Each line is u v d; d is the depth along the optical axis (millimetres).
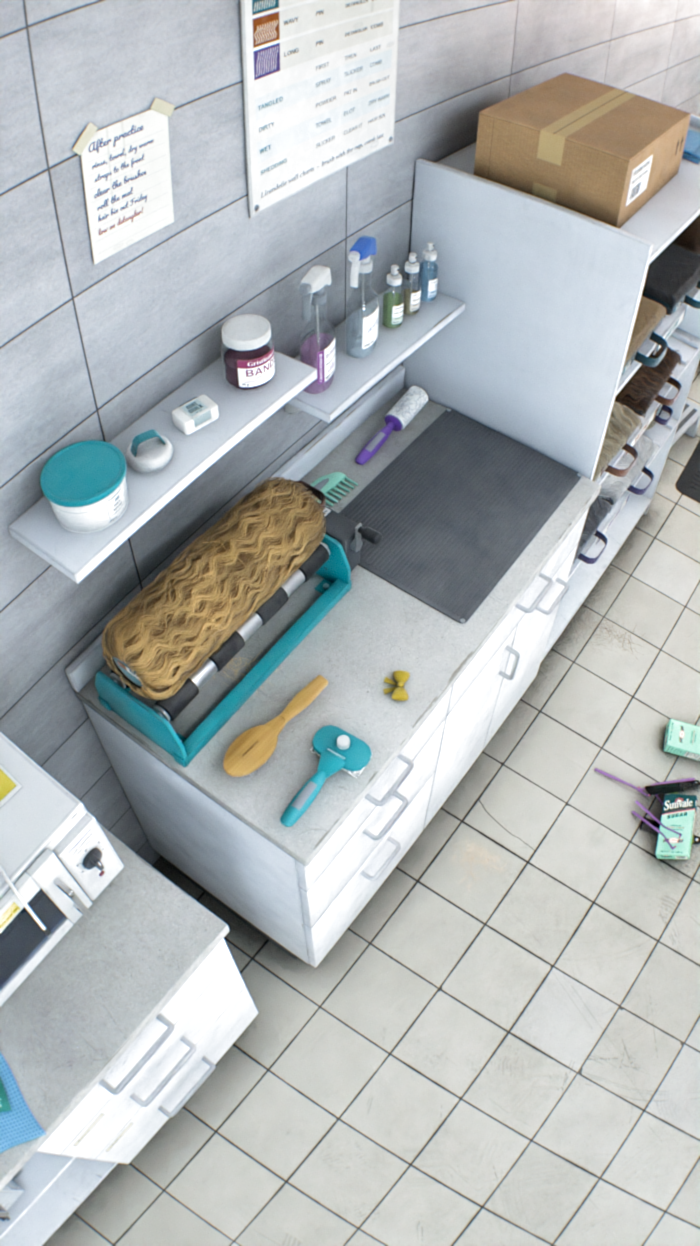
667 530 2915
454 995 2040
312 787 1392
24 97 799
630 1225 1674
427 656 1580
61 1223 1567
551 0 1566
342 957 2094
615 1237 1658
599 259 1461
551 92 1513
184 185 1105
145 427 1299
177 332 1280
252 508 1445
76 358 1130
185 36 925
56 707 1515
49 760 1575
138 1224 1669
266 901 1759
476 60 1493
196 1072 1724
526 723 2481
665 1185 1730
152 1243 1643
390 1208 1724
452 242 1633
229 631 1406
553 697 2531
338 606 1638
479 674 1783
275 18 1017
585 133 1380
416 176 1561
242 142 1144
